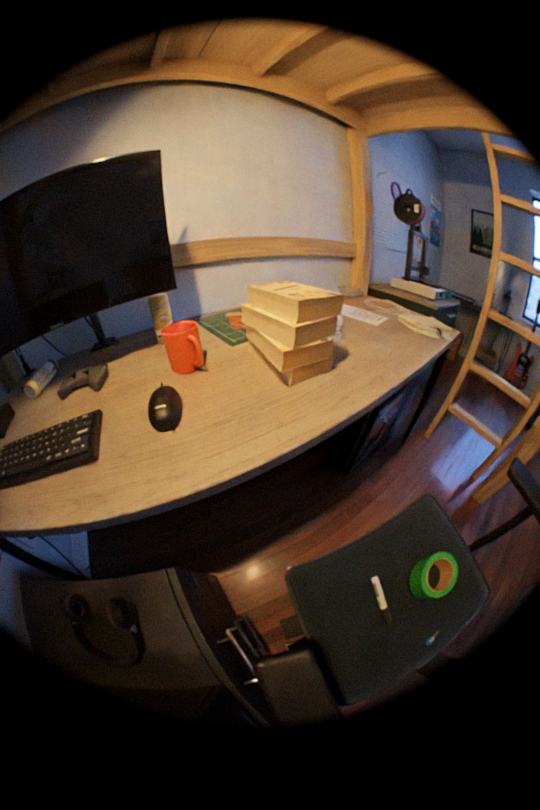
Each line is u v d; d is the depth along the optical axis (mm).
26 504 154
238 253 740
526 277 646
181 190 545
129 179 259
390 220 987
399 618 141
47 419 320
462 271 1439
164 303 495
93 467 237
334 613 202
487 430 607
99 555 555
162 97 241
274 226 774
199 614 220
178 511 811
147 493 212
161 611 195
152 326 774
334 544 637
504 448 477
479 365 628
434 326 574
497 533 143
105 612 156
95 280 337
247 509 822
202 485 225
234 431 297
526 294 739
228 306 884
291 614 409
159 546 656
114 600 165
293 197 725
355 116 406
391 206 927
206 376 425
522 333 353
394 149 677
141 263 375
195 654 122
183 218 611
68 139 196
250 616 414
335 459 950
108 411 344
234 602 467
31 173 196
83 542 565
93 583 207
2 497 141
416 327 576
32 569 205
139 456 260
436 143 646
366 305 829
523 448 322
